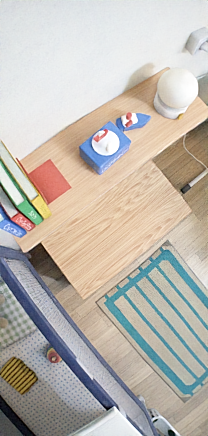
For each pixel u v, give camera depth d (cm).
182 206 133.0
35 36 39.3
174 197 133.7
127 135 74.8
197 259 172.3
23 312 133.9
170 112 73.3
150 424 112.8
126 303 164.5
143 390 153.9
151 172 135.7
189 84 64.0
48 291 143.3
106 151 66.3
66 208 70.0
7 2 30.2
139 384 154.6
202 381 155.7
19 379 133.0
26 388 131.5
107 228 129.1
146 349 159.0
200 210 178.9
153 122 76.1
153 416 147.4
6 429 117.6
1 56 38.4
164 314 164.0
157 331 161.7
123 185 133.6
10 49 38.3
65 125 73.2
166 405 152.1
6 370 133.1
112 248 127.4
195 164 185.4
